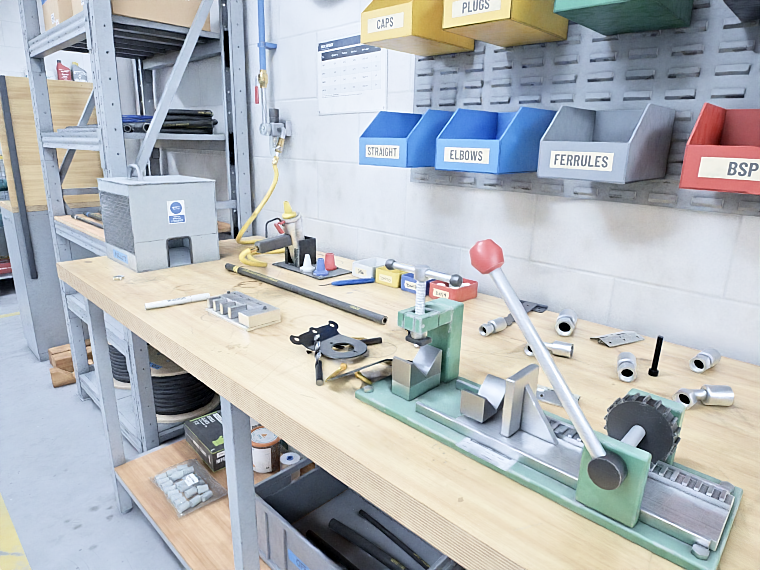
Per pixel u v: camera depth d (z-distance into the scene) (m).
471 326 1.021
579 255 1.087
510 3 0.837
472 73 1.173
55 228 2.171
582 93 1.007
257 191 1.931
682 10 0.805
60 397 2.430
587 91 0.999
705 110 0.728
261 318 0.979
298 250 1.426
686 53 0.866
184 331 0.953
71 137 1.776
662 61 0.896
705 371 0.836
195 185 1.420
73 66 4.284
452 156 0.978
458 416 0.658
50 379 2.607
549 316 1.093
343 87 1.493
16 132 2.496
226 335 0.940
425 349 0.736
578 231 1.079
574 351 0.908
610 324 1.067
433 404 0.687
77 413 2.295
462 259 1.310
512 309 0.490
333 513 1.432
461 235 1.298
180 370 1.964
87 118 2.197
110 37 1.455
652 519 0.466
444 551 0.503
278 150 1.654
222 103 1.993
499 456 0.574
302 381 0.768
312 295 1.155
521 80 1.086
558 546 0.459
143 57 2.281
